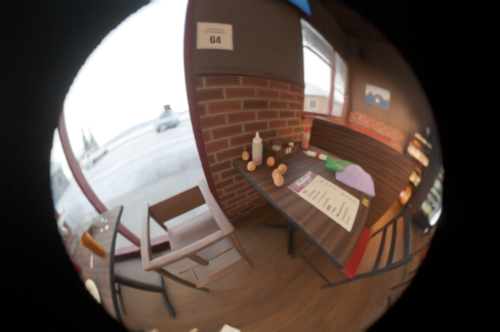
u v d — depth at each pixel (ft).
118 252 1.641
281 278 2.100
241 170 2.043
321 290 1.518
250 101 1.945
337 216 1.071
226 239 1.728
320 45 1.717
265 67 1.678
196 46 0.914
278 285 1.944
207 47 1.001
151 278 1.662
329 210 1.167
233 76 1.511
